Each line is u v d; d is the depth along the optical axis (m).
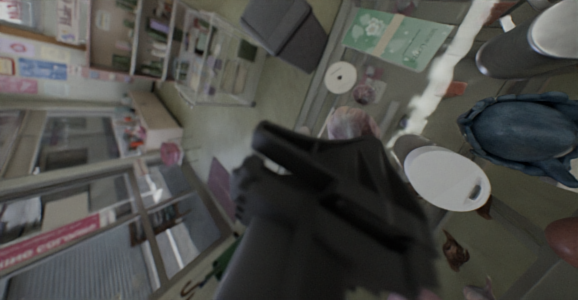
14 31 2.488
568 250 0.209
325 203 0.074
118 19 1.832
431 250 0.058
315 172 0.075
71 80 3.187
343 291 0.059
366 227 0.070
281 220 0.066
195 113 2.856
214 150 2.448
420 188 0.192
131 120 2.984
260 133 0.077
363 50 0.393
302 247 0.051
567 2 0.180
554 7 0.185
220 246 1.859
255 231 0.069
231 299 0.052
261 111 1.845
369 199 0.066
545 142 0.177
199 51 1.492
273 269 0.054
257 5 0.780
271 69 1.762
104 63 1.879
